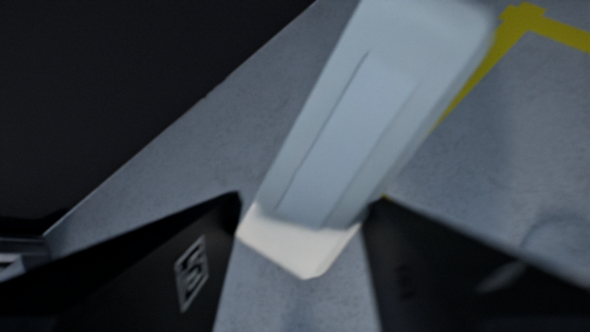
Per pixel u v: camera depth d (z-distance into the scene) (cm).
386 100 8.0
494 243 5.4
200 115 39.4
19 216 32.0
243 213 32.2
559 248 25.1
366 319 25.6
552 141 29.0
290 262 10.6
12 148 26.9
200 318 7.8
